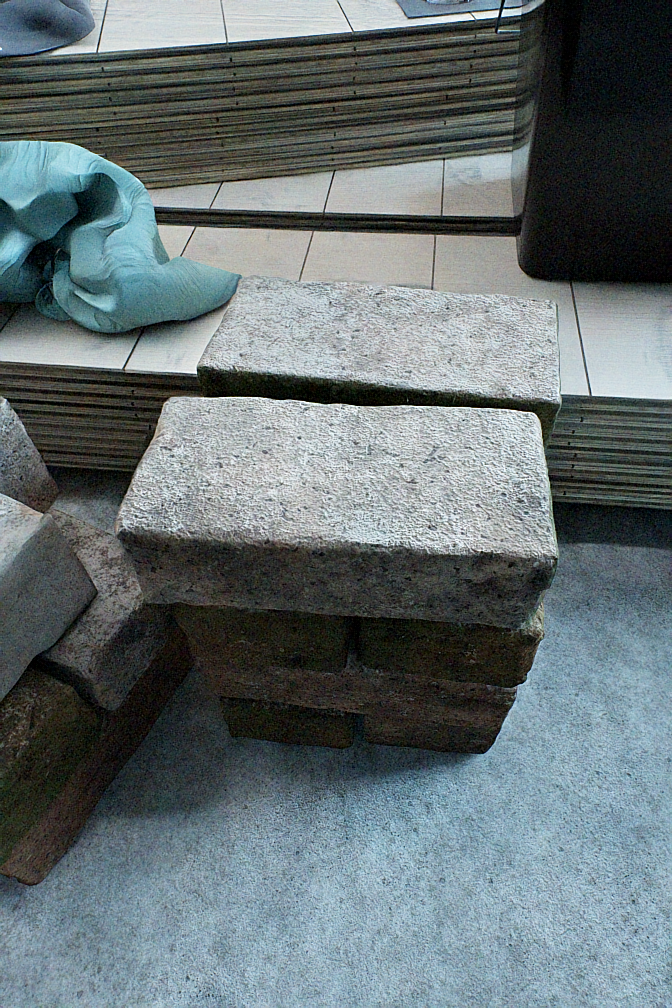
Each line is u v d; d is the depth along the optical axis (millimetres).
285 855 543
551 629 667
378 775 581
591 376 608
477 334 451
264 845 548
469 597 367
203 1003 485
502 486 364
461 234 829
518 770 580
